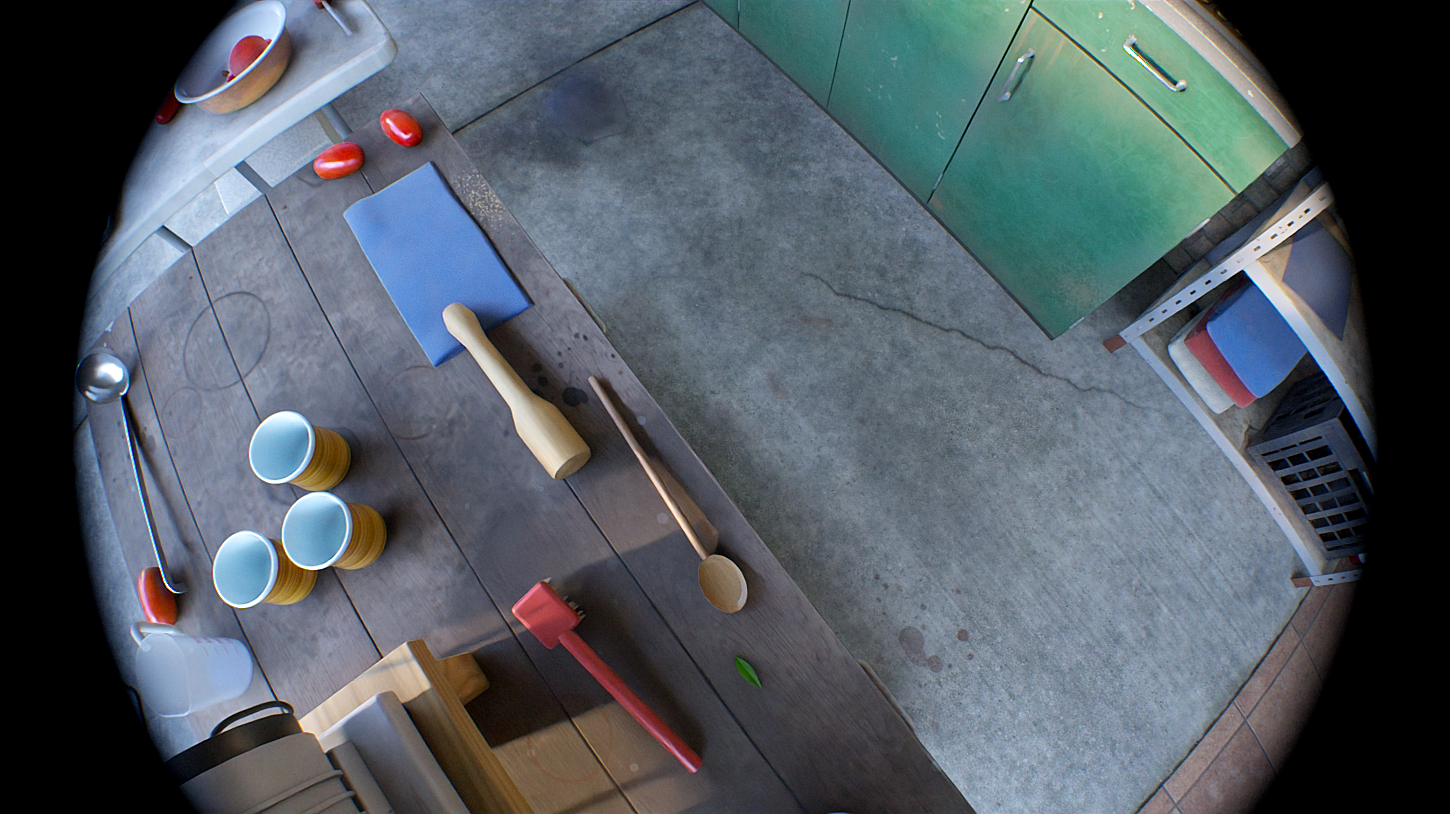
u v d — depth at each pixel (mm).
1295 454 1190
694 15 1830
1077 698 1281
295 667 585
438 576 615
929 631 1324
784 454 1433
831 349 1509
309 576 583
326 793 344
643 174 1650
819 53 1462
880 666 1303
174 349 686
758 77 1754
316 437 573
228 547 536
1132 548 1375
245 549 556
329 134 1208
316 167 723
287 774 326
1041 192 1171
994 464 1430
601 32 1808
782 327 1524
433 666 497
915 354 1507
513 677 589
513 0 1857
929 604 1340
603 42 1795
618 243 1588
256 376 676
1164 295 1434
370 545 582
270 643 591
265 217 740
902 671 1300
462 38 1808
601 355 685
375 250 720
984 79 1106
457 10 1848
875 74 1350
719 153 1672
